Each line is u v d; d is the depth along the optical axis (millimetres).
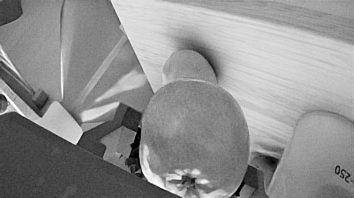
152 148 150
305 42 217
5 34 1601
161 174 153
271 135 337
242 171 153
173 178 153
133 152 365
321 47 209
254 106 322
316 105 253
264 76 278
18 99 924
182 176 150
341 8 222
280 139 329
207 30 289
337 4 226
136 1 335
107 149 156
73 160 119
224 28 271
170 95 152
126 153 166
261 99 305
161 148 147
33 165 109
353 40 189
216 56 308
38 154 113
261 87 292
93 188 114
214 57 311
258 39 251
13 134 114
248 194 166
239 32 261
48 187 106
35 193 102
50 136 122
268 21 231
